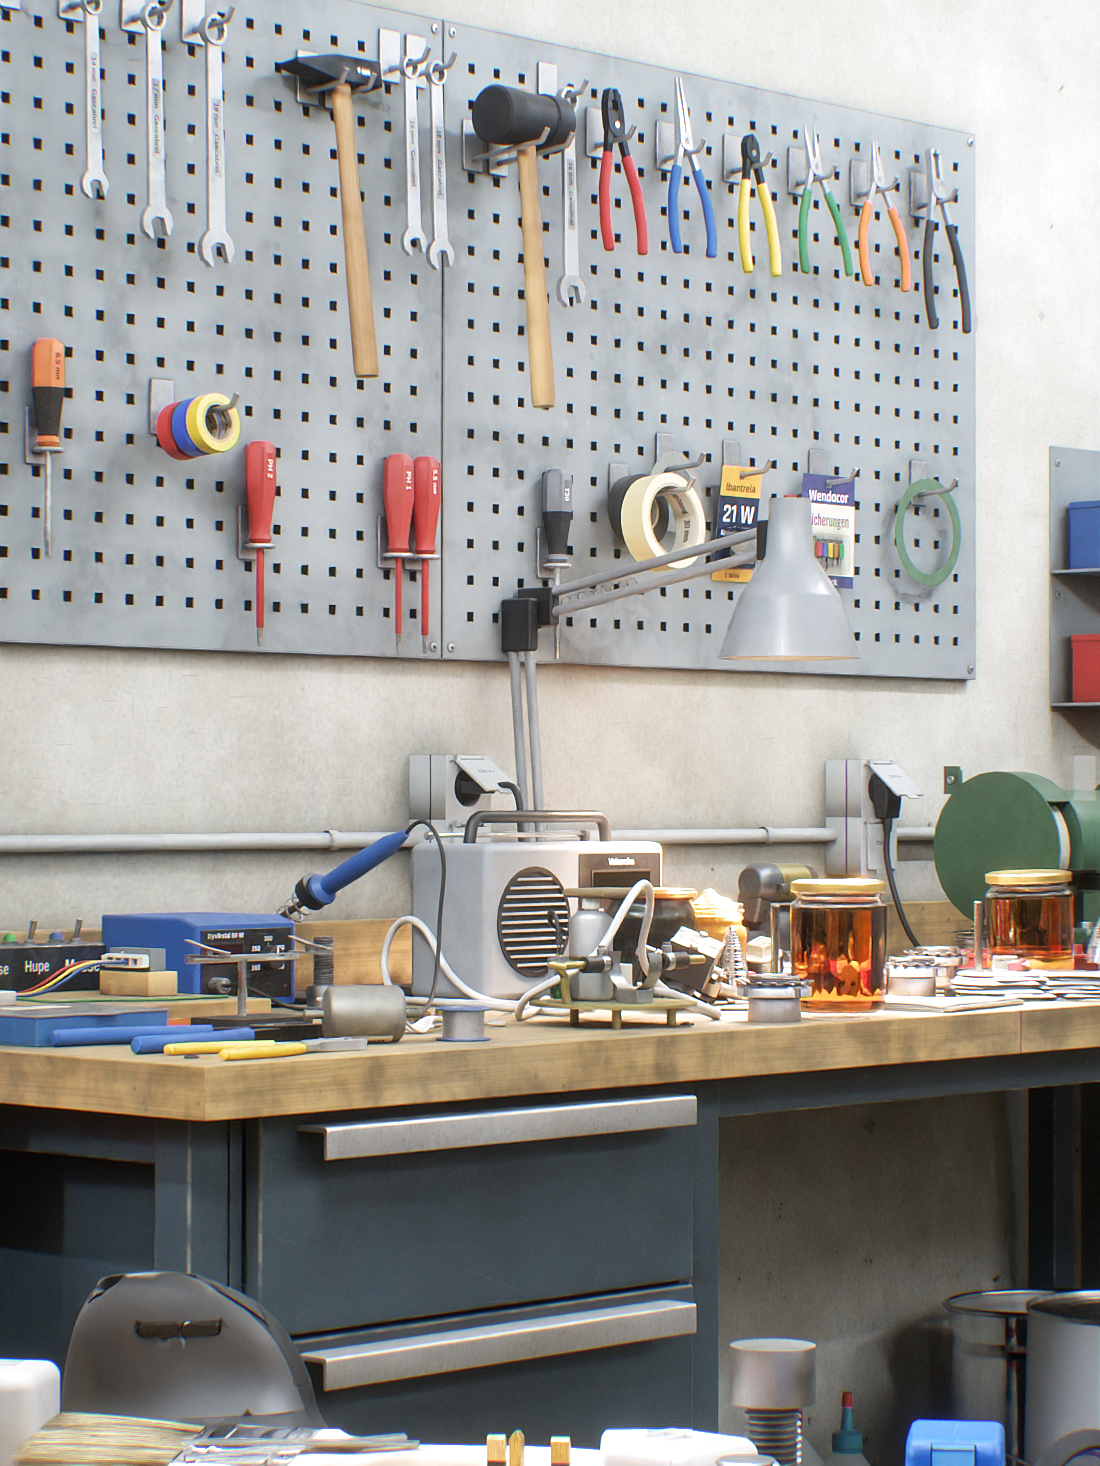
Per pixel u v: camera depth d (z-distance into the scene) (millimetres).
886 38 4473
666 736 4168
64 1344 2942
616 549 4111
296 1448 1378
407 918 3555
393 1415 2911
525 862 3539
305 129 3759
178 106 3636
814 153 4304
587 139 4060
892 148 4456
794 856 4328
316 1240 2854
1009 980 3603
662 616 4144
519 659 3953
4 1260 2993
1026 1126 4652
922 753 4507
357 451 3806
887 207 4396
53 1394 1434
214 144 3621
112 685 3584
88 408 3549
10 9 3486
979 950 3710
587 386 4059
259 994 3379
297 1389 1491
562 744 4044
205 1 3663
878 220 4435
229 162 3684
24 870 3504
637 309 4120
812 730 4355
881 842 4355
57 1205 2950
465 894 3516
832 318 4369
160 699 3628
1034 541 4679
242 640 3688
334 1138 2822
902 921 4339
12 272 3484
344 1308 2875
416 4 3895
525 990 3537
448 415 3903
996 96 4632
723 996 3534
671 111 4166
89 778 3562
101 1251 2913
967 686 4574
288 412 3737
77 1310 2932
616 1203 3102
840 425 4378
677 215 4104
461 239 3920
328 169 3781
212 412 3562
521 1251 3019
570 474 3994
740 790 4260
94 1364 1474
